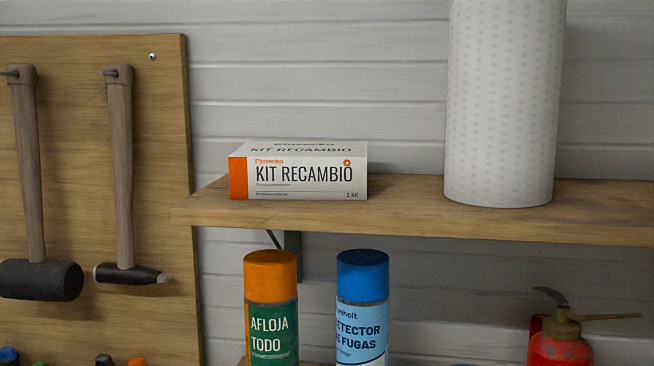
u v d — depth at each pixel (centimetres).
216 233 89.2
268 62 82.4
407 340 87.4
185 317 90.7
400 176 79.9
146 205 87.8
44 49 85.4
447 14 76.8
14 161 90.2
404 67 79.2
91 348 94.9
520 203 64.0
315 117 82.7
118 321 93.0
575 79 75.7
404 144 81.4
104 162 87.5
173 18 83.3
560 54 62.9
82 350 95.3
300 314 89.7
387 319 75.4
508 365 85.5
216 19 82.3
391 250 85.0
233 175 68.2
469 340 85.7
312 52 80.9
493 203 64.2
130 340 93.3
